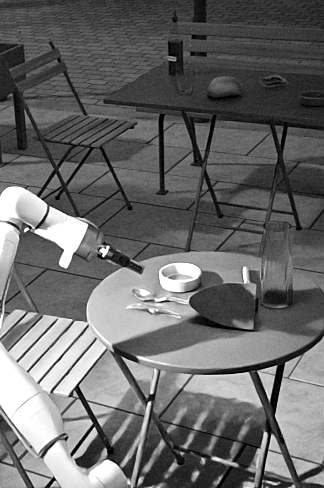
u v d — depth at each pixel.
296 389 3.309
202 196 4.925
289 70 4.799
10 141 5.933
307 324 2.310
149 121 6.089
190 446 3.067
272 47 4.824
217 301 2.318
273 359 2.184
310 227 4.494
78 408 3.303
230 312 2.309
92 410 3.286
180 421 3.190
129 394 3.354
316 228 4.478
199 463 2.986
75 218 2.229
